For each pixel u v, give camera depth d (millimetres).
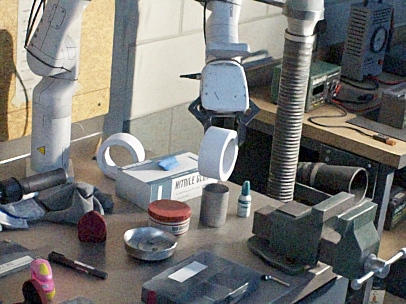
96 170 2402
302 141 2960
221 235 2147
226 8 2052
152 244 2035
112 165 2386
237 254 2071
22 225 2068
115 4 2555
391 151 2779
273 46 3262
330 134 2877
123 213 2193
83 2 2111
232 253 2073
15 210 2087
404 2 3970
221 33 2040
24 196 2138
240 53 2010
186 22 2829
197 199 2312
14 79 2301
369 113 3069
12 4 2219
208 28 2058
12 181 1864
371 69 3428
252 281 1909
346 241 1957
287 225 2032
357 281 1889
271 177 2689
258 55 3205
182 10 2802
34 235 2044
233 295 1834
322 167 2804
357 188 2823
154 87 2808
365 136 2873
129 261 1986
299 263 2033
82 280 1892
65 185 2218
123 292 1868
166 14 2743
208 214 2167
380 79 3461
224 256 2056
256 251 2072
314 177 2799
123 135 2347
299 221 2010
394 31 3911
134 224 2147
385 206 2868
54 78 2263
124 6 2586
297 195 2806
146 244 2036
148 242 2034
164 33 2764
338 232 1935
